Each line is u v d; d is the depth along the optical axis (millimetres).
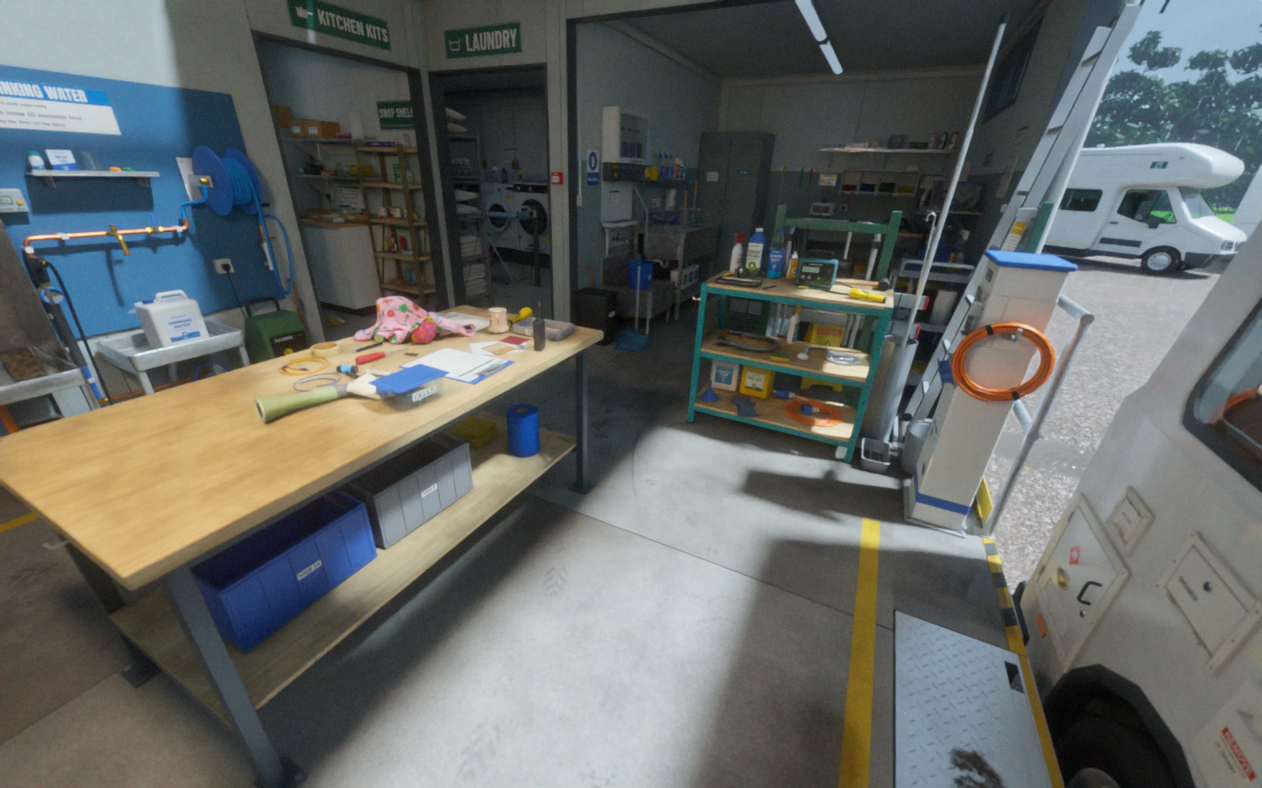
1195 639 1086
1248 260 1343
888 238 2621
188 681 1178
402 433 1229
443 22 3865
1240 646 994
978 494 2386
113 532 873
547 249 7519
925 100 5484
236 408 1323
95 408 2298
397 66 3828
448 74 4078
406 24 3828
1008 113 3517
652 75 4695
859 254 6347
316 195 5248
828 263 2559
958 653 1607
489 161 8453
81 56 2391
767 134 5926
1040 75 2854
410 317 1942
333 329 4519
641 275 4718
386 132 4547
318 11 3260
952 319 2834
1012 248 2329
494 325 1965
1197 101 38196
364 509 1480
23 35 2225
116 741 1286
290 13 3121
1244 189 39514
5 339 2370
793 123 6155
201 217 2939
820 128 6041
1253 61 38039
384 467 1867
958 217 4670
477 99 8118
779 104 6150
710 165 6217
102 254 2598
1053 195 2631
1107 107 39559
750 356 2725
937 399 3445
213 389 1427
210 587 1166
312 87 4773
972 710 1434
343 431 1228
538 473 2033
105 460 1078
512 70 3820
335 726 1337
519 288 6314
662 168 5015
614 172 4272
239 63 2949
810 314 3072
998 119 3855
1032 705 1453
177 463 1077
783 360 2655
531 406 2157
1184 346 1472
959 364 1873
